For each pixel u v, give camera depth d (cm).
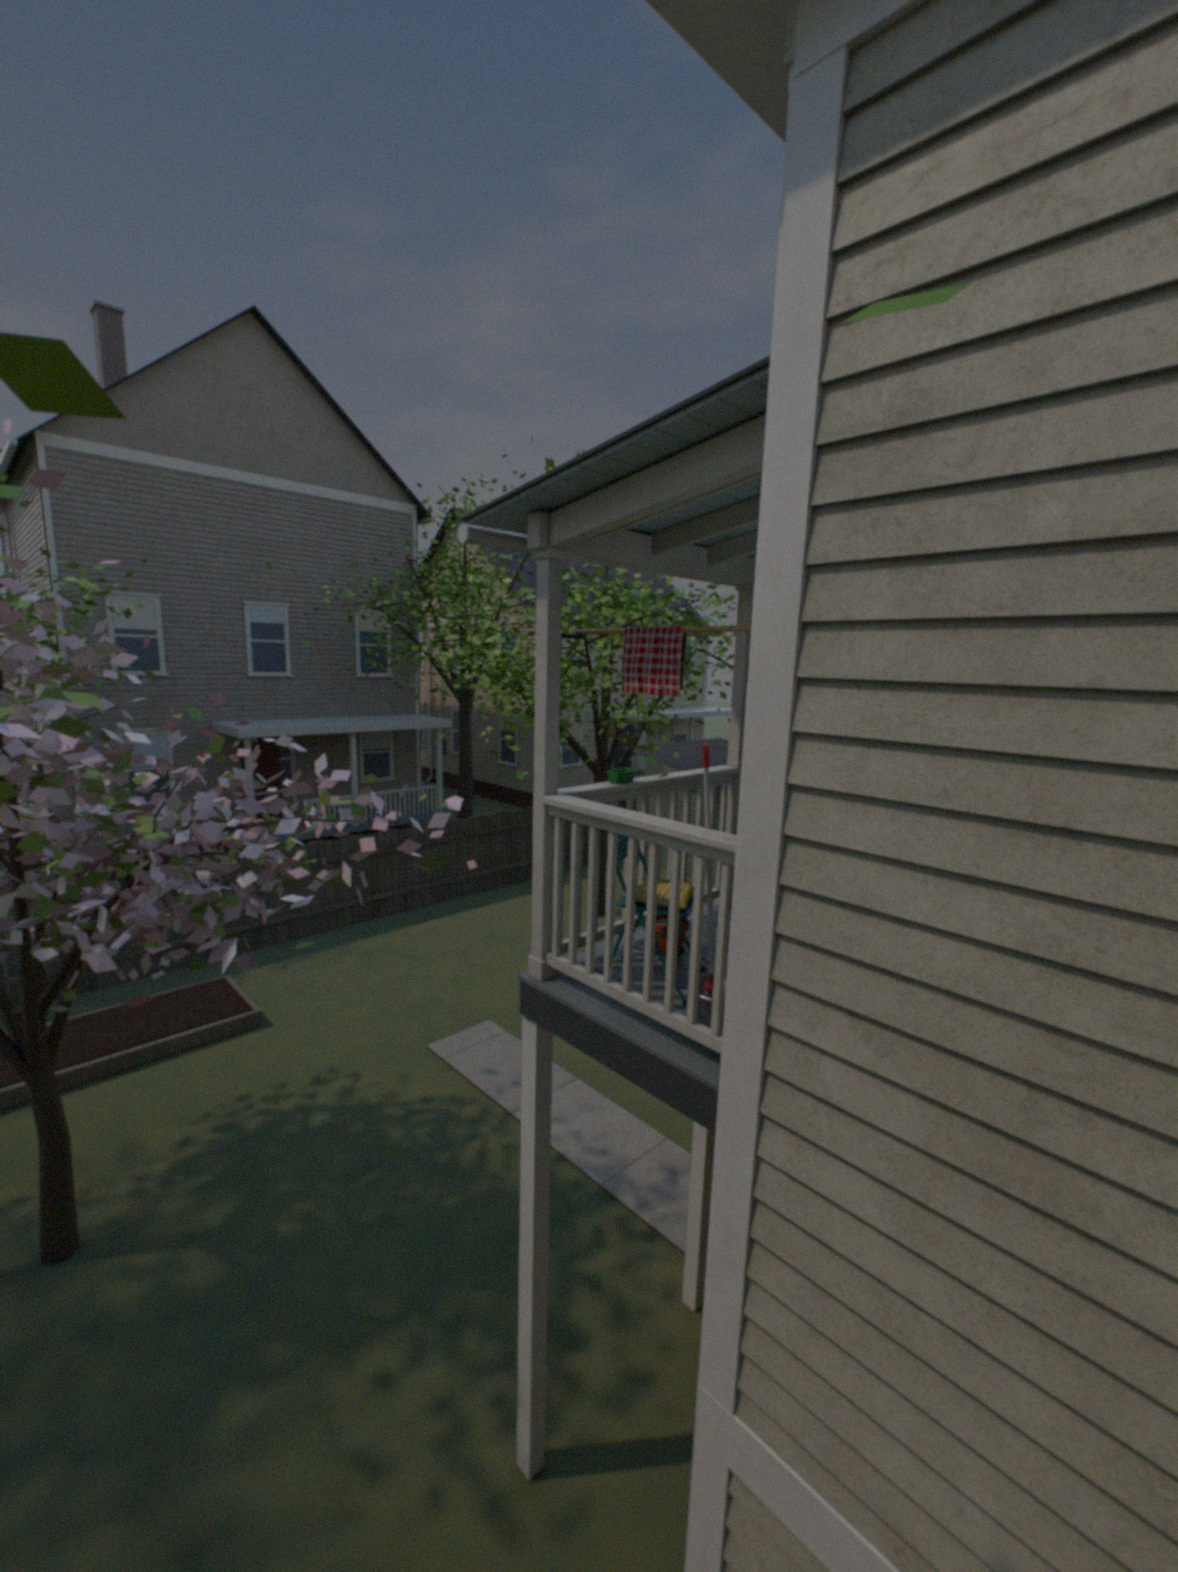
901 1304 137.9
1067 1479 118.8
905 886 128.2
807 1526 159.0
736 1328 168.6
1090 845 106.9
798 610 136.6
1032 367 105.4
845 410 126.8
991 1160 122.0
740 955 155.8
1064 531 104.3
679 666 303.7
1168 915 100.1
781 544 137.7
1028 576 108.8
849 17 117.8
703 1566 186.3
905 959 129.2
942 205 111.8
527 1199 388.3
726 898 272.5
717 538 390.3
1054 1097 114.3
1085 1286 113.0
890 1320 139.4
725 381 219.0
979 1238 125.6
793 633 137.9
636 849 308.3
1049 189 101.8
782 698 141.2
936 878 124.3
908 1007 130.0
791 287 130.6
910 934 128.7
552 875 355.8
